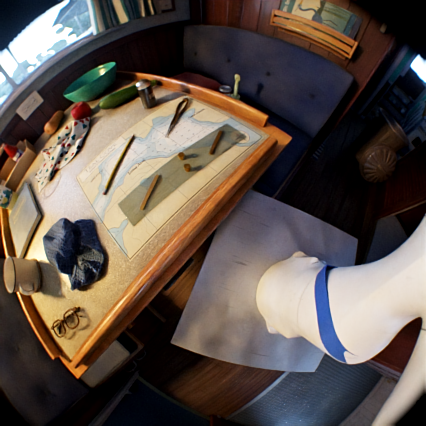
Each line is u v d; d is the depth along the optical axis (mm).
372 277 78
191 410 684
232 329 281
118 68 446
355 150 1145
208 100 347
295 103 526
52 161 314
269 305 247
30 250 257
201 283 305
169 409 682
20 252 237
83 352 179
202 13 315
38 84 201
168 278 247
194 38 455
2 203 232
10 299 325
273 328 270
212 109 337
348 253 311
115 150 311
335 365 732
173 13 292
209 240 1007
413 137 849
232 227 330
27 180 315
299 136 656
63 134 305
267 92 571
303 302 155
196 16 343
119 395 465
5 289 325
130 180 290
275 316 229
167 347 841
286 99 538
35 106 254
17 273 169
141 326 643
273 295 239
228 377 778
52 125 325
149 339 592
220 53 497
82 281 230
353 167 1159
